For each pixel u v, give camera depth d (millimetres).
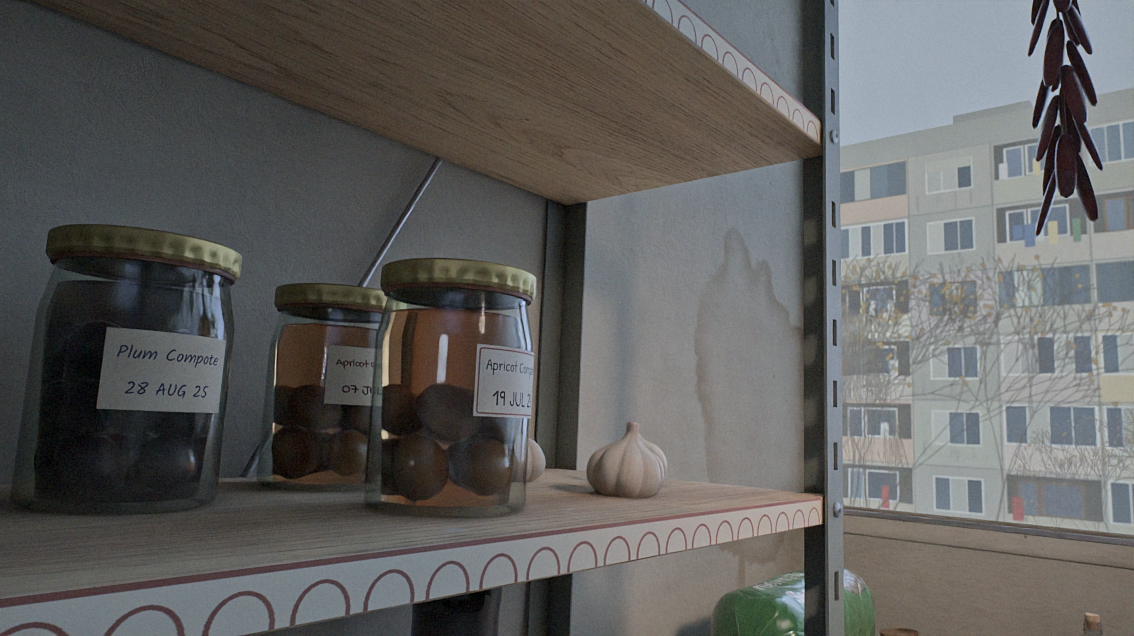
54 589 197
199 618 223
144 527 301
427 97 570
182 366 351
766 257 1254
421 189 683
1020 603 1047
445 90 557
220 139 552
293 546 273
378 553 272
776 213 1295
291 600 246
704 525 449
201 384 359
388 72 531
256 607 237
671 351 1010
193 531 297
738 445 1140
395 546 282
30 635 191
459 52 498
